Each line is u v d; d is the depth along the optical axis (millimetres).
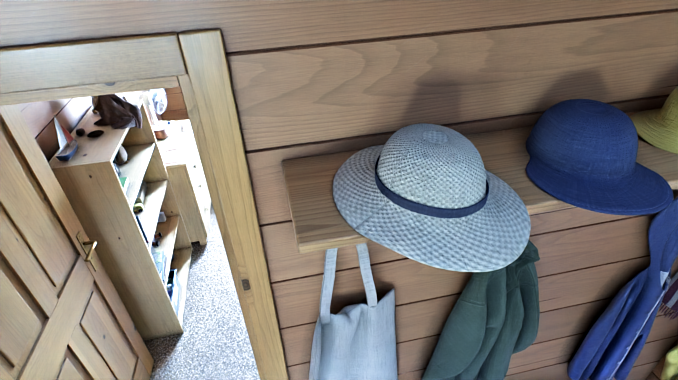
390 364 1080
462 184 508
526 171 657
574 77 758
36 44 548
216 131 659
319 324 901
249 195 744
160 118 4002
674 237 1037
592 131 611
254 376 2318
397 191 544
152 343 2530
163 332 2545
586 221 1012
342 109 698
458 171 507
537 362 1403
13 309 1294
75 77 569
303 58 633
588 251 1088
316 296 964
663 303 1345
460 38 668
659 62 779
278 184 759
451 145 529
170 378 2330
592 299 1236
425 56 673
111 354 1908
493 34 676
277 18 592
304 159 726
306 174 683
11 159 1388
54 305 1506
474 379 1154
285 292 934
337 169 692
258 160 721
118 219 2009
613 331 1237
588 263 1120
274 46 614
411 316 1091
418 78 694
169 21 565
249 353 2442
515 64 717
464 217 529
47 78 563
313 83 660
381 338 995
